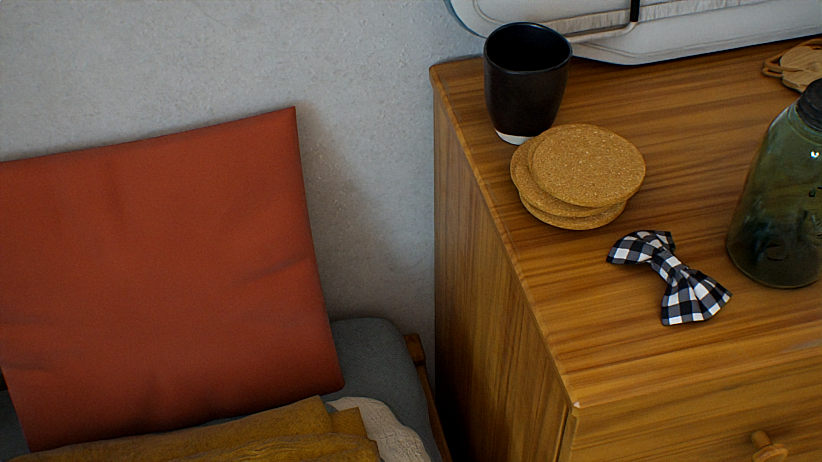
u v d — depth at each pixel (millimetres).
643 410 703
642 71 947
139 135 959
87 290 937
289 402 1098
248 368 1032
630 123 887
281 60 932
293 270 1010
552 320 716
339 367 1113
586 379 676
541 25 833
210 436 918
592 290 737
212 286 967
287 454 884
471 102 917
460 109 910
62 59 871
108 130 945
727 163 842
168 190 922
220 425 942
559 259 762
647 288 737
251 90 950
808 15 955
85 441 1047
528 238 781
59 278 928
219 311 984
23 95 890
